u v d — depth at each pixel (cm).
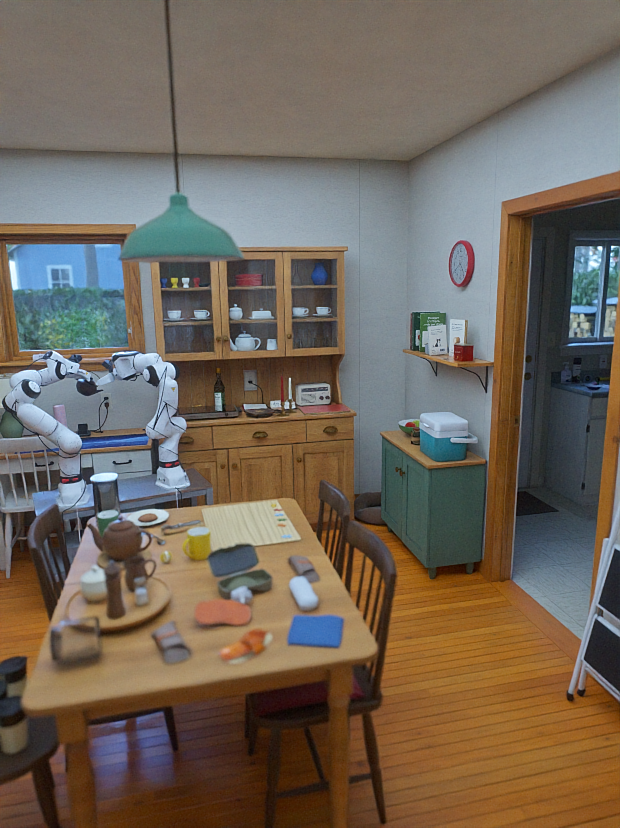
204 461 381.8
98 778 208.5
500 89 266.9
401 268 431.7
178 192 176.8
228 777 207.9
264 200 400.7
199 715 238.4
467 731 227.3
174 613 175.7
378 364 442.9
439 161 370.5
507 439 322.3
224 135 339.1
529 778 205.3
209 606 172.0
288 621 170.5
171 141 350.8
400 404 453.6
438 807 194.6
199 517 248.9
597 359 484.3
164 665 151.6
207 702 245.7
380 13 190.0
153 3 180.7
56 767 213.6
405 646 281.4
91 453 361.7
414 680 257.1
